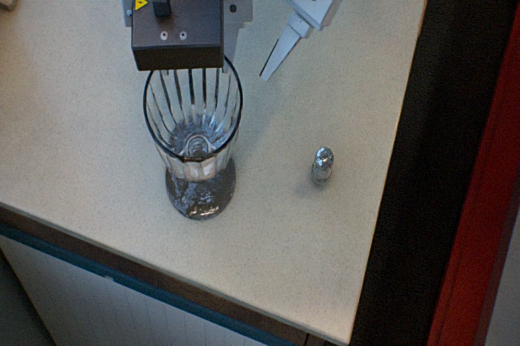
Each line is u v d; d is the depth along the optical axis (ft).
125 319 3.756
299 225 2.965
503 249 5.279
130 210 2.960
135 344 4.068
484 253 5.469
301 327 2.904
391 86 3.110
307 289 2.908
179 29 2.065
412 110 6.238
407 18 3.183
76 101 3.057
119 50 3.113
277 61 2.644
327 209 2.983
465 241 5.486
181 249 2.930
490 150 5.651
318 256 2.939
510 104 5.740
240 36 3.142
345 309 2.895
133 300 3.465
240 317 3.173
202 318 3.323
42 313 4.239
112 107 3.055
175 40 2.058
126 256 2.961
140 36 2.062
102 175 2.989
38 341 4.806
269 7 3.176
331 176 3.014
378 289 5.889
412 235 5.996
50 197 2.963
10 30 3.119
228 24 2.476
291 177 3.009
